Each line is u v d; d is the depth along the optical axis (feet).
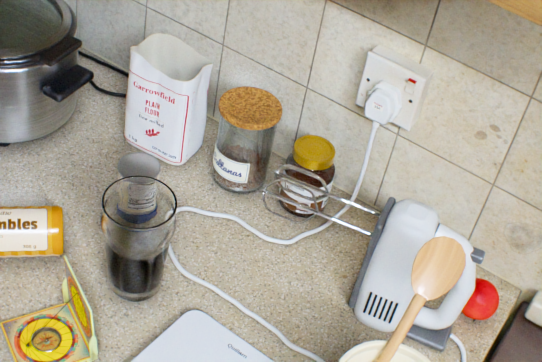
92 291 3.506
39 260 3.583
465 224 3.875
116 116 4.348
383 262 3.303
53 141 4.142
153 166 3.682
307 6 3.736
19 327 3.283
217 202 3.998
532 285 3.833
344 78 3.833
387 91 3.556
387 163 3.952
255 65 4.098
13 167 3.969
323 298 3.662
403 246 3.226
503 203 3.690
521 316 3.769
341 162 4.114
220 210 3.963
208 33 4.161
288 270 3.752
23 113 3.904
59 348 3.242
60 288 3.491
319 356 3.433
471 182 3.732
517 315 3.772
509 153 3.537
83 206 3.852
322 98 3.969
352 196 3.933
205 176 4.116
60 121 4.114
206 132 4.358
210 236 3.833
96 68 4.622
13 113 3.885
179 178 4.080
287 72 4.007
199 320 3.407
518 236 3.736
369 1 3.539
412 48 3.542
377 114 3.583
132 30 4.459
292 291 3.666
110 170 4.051
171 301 3.531
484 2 3.238
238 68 4.172
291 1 3.771
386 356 2.870
